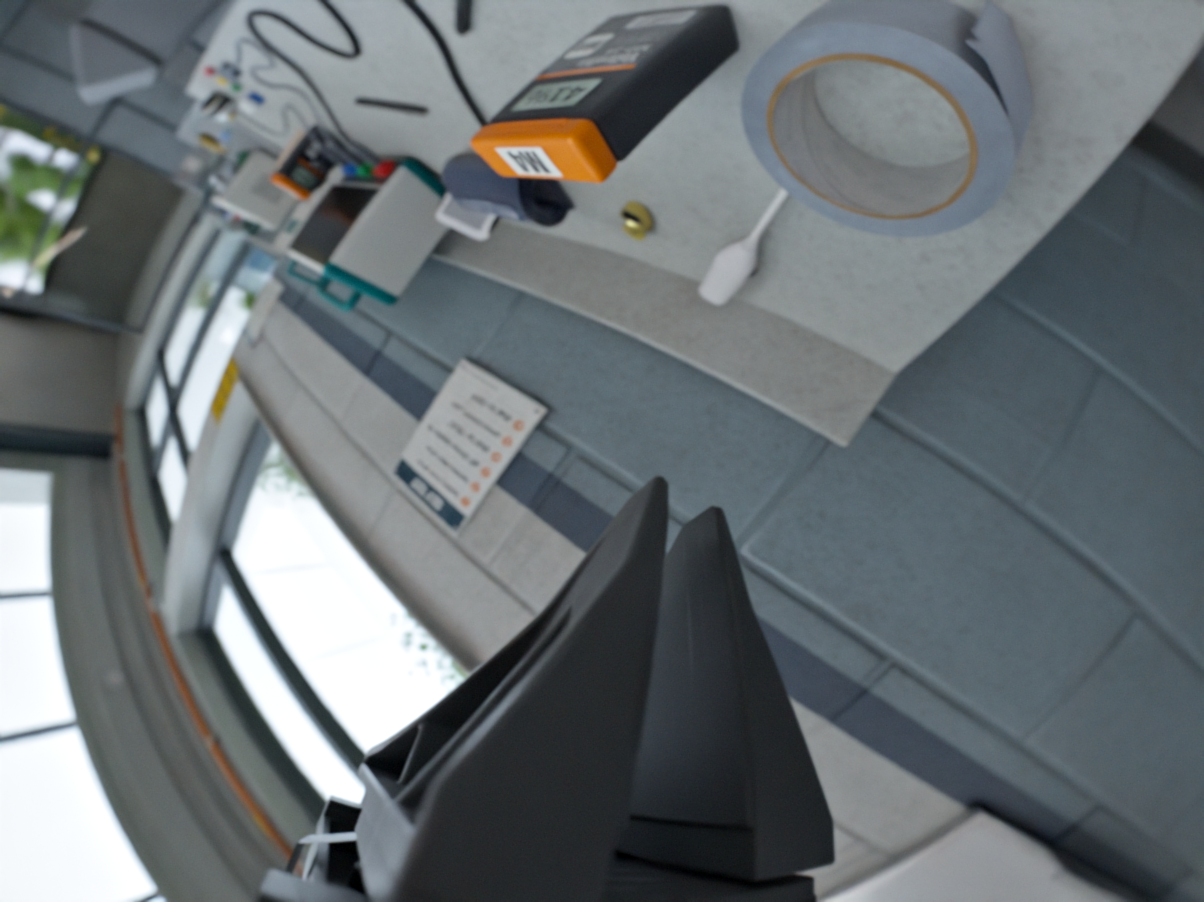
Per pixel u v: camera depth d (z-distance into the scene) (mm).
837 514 358
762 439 393
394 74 214
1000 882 182
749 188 209
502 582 504
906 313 231
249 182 599
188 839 693
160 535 1489
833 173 135
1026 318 280
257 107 315
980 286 158
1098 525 238
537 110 113
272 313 864
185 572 1074
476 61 177
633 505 82
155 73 507
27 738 583
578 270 462
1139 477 216
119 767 745
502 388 516
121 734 854
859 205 133
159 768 860
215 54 198
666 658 72
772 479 386
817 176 136
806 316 334
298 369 757
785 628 366
